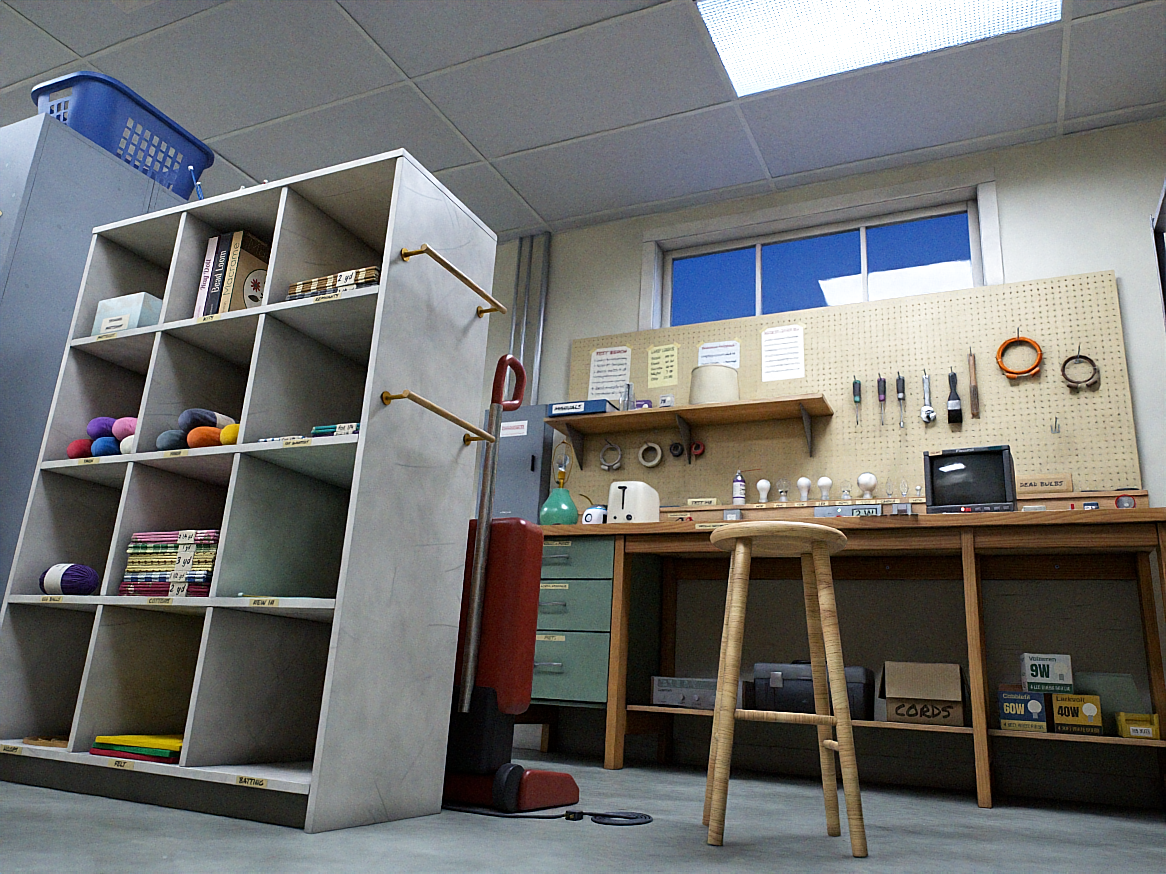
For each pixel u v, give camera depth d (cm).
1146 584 307.7
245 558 181.9
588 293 458.6
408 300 184.5
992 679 328.8
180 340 210.4
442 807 189.2
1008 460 298.3
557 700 363.5
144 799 170.8
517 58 348.5
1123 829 231.0
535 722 377.8
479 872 126.3
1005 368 351.9
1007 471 297.5
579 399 438.1
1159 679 298.3
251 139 412.6
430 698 181.7
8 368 242.2
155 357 203.8
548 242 474.6
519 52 345.2
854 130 379.0
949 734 329.7
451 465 194.7
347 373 214.8
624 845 157.1
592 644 333.0
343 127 399.6
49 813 152.7
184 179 308.5
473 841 151.5
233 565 178.9
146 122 293.5
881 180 405.4
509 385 460.2
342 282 187.0
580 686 330.3
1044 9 307.8
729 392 383.2
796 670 314.4
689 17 322.1
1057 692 275.2
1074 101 352.9
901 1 308.2
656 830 177.4
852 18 317.1
